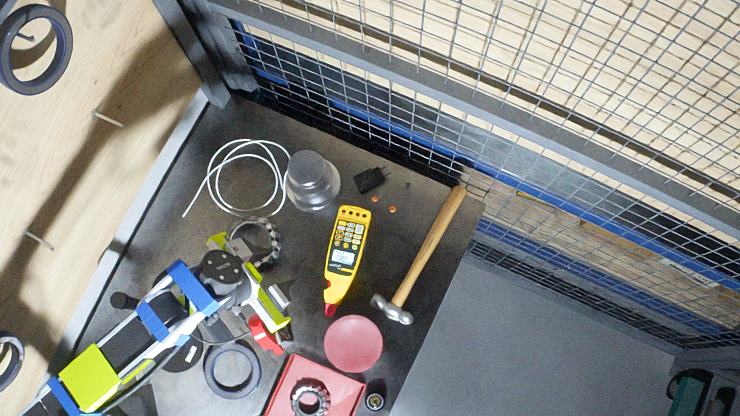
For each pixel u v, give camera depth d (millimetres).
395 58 979
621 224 1296
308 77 1385
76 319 1210
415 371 2085
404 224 1293
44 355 1050
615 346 2101
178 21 1013
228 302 858
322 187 1226
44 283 966
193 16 1079
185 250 1280
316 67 1391
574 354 2095
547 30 799
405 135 1410
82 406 736
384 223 1294
